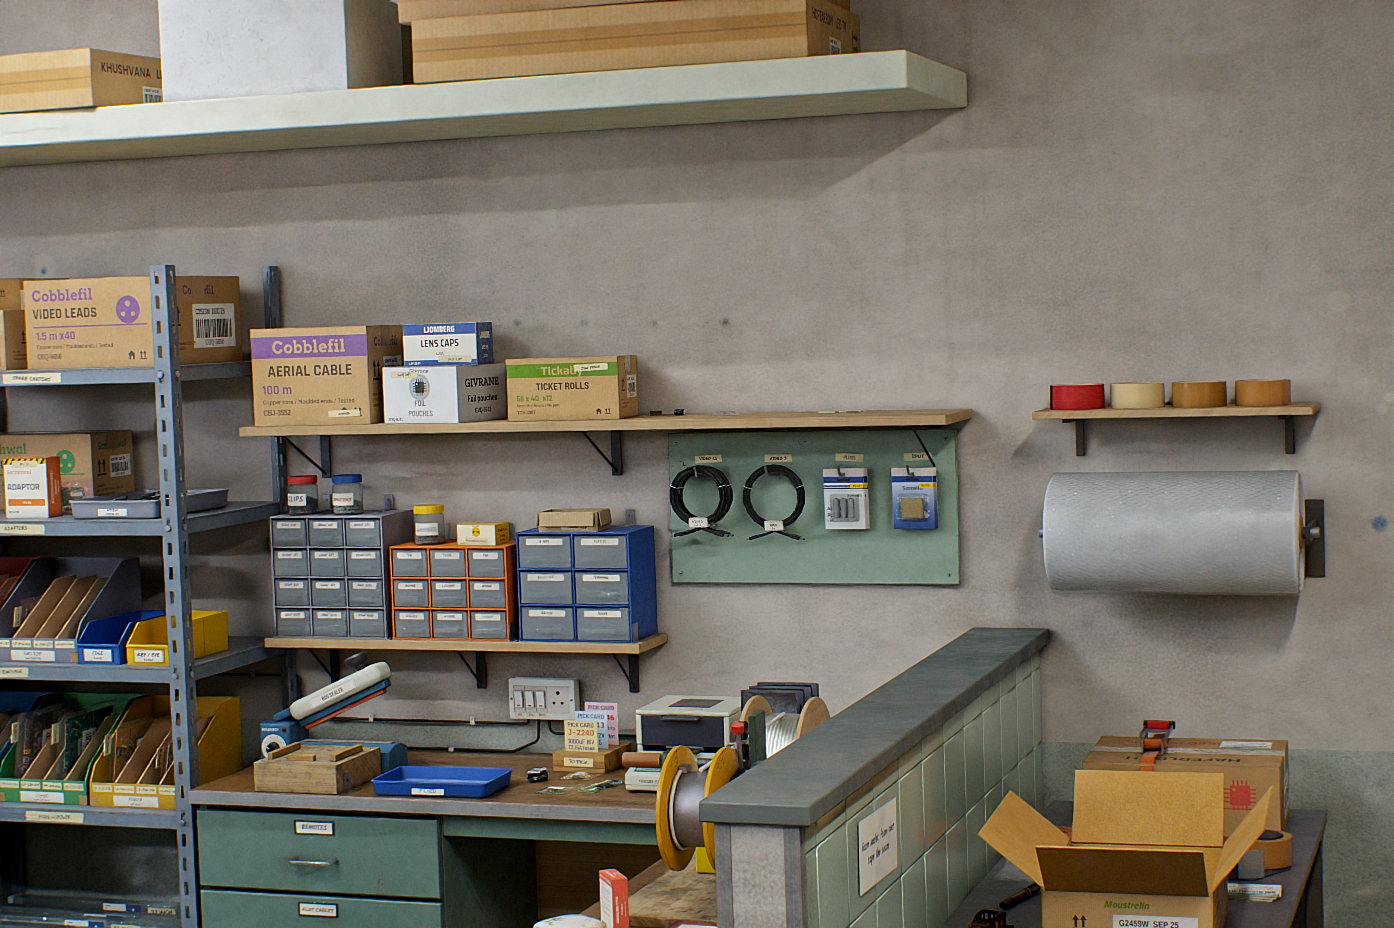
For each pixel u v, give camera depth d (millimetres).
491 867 4939
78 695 5324
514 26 4519
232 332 5184
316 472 5290
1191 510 4400
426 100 4587
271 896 4839
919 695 3999
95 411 5470
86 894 5575
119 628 5142
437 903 4716
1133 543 4431
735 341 4939
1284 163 4544
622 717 5086
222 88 4776
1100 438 4700
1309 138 4525
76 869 5579
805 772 3373
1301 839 4351
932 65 4455
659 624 5042
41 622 5170
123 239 5412
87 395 5474
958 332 4780
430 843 4709
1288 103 4533
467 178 5115
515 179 5078
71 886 5587
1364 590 4552
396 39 5032
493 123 4739
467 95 4558
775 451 4907
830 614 4914
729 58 4397
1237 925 3776
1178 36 4593
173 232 5367
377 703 5281
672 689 5043
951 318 4783
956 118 4750
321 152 5228
